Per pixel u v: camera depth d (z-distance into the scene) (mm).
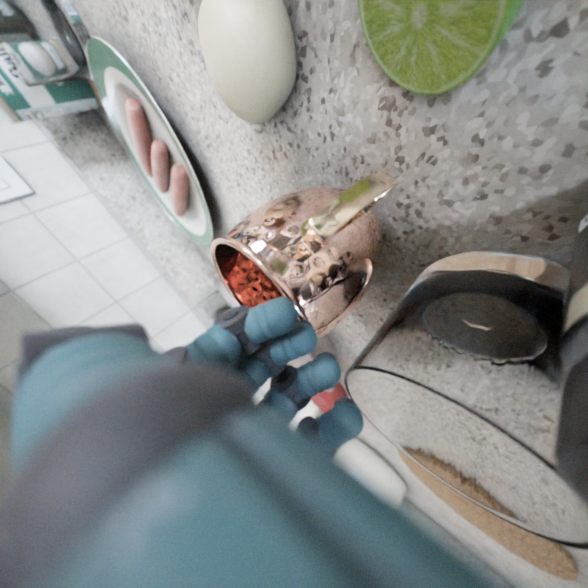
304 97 126
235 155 204
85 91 347
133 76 211
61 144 398
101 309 427
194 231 401
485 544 368
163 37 177
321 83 116
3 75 288
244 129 176
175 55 180
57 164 403
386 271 162
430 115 93
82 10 239
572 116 70
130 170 452
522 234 96
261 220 100
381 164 119
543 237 92
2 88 292
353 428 71
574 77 66
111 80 260
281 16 96
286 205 104
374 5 70
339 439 72
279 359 80
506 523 250
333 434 73
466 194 101
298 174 165
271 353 80
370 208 112
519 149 82
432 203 113
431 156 102
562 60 66
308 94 124
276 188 192
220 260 136
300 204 104
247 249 89
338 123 122
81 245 415
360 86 104
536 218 90
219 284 411
